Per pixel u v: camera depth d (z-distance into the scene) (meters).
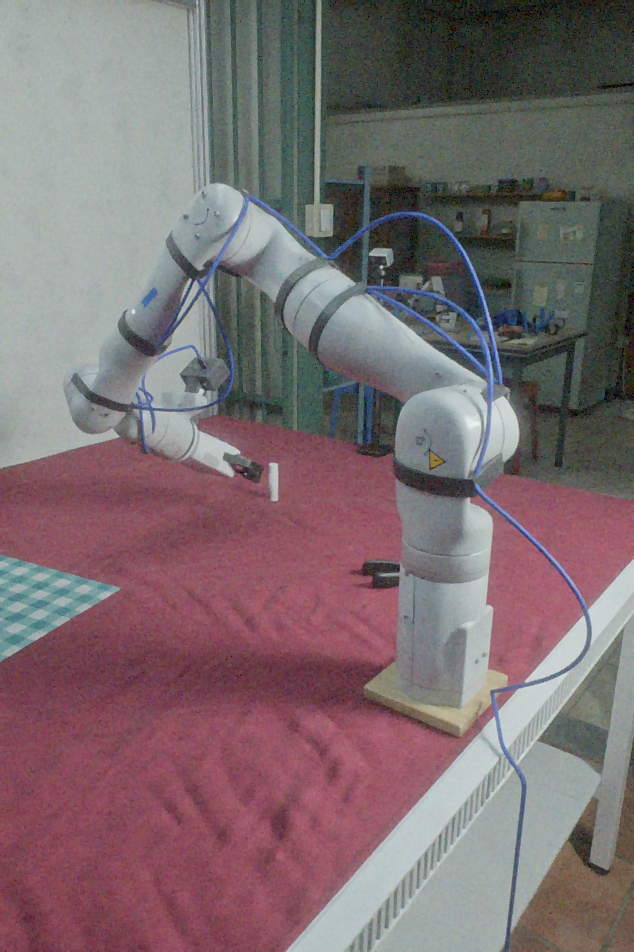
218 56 2.194
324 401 5.811
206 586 1.122
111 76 1.655
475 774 0.755
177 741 0.794
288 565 1.191
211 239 0.948
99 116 1.651
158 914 0.598
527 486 1.546
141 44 1.700
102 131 1.663
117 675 0.906
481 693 0.851
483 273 6.188
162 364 1.932
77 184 1.642
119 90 1.678
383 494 1.495
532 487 1.540
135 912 0.600
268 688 0.883
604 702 2.250
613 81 7.638
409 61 7.931
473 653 0.821
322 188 2.222
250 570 1.174
